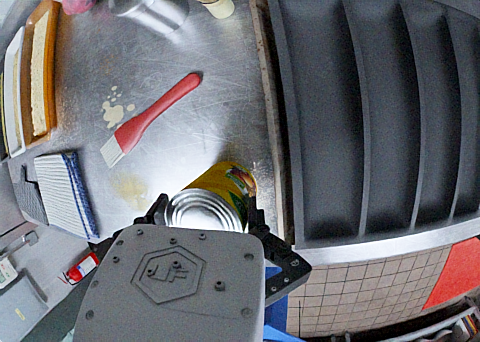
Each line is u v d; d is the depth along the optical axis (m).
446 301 1.190
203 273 0.096
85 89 0.277
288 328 1.592
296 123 0.204
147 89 0.256
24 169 0.408
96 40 0.247
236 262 0.104
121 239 0.115
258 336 0.070
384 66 0.185
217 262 0.103
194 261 0.102
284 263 0.131
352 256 0.269
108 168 0.311
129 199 0.318
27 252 0.927
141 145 0.283
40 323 0.784
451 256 1.054
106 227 0.358
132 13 0.149
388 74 0.187
